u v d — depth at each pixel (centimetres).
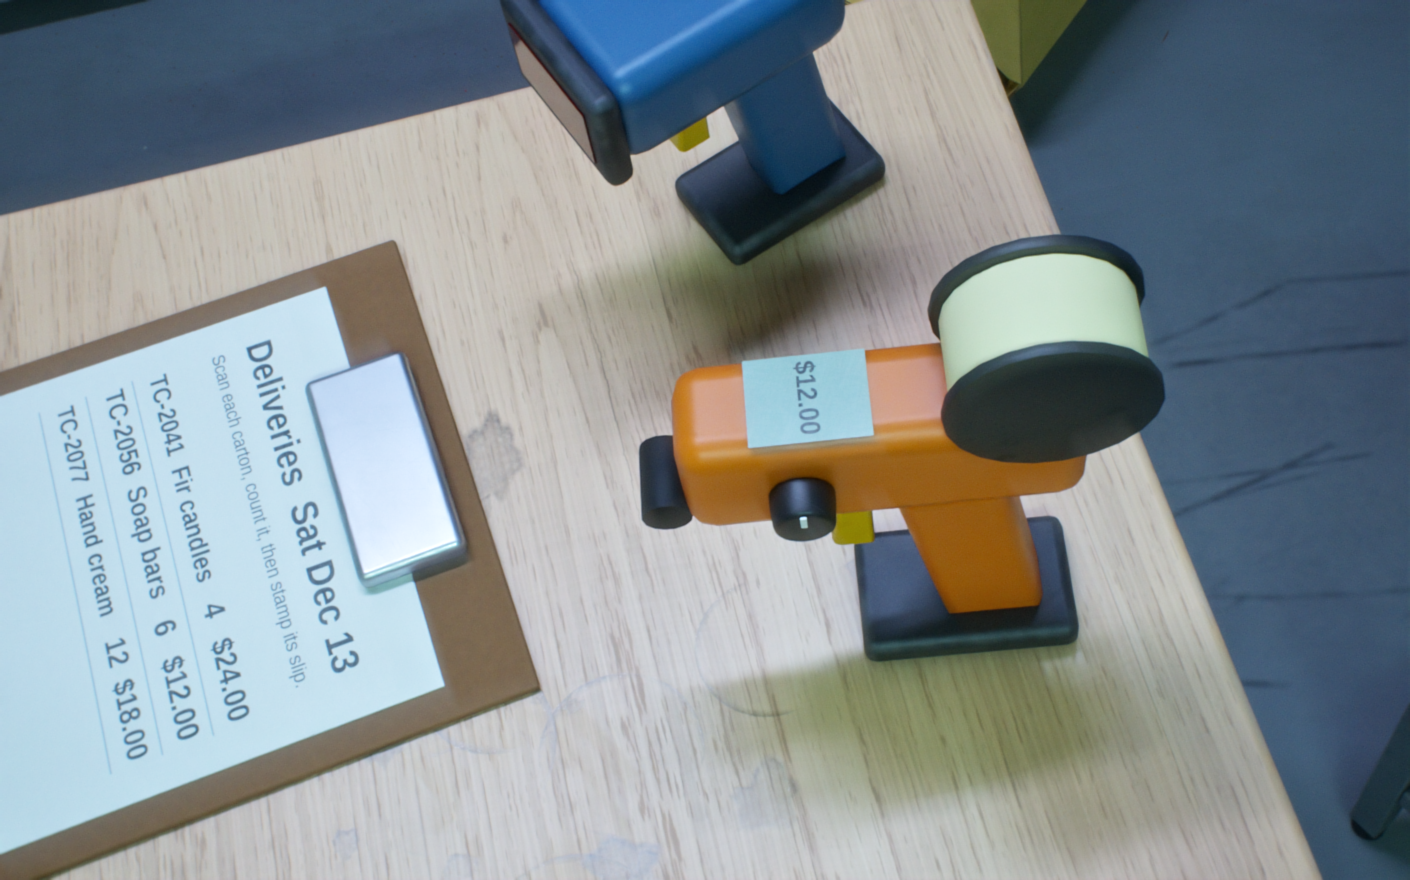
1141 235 190.8
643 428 82.0
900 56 90.0
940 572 71.2
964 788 73.2
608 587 78.6
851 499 64.8
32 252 89.5
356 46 212.2
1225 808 72.0
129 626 79.4
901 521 78.7
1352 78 197.0
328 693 77.1
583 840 73.7
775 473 62.9
